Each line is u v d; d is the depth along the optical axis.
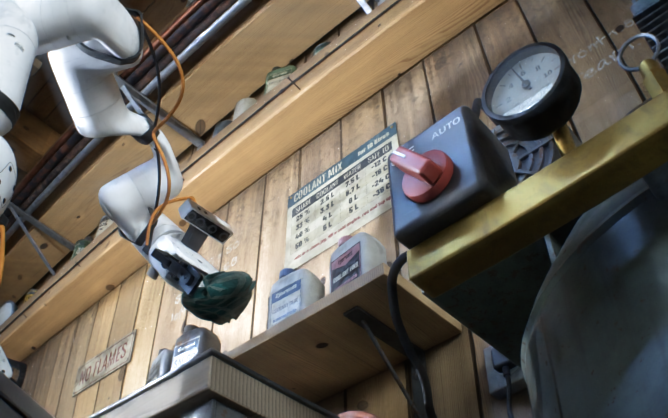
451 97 1.581
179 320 1.921
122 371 2.003
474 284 0.656
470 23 1.682
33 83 3.717
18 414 0.445
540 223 0.418
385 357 1.124
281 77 2.096
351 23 2.207
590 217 0.477
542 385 0.477
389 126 1.697
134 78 2.339
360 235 1.279
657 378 0.353
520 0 1.595
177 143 2.536
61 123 3.919
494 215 0.430
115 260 2.287
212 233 1.075
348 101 1.850
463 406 1.081
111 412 0.585
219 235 1.081
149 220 1.069
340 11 2.169
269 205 1.911
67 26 0.839
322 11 2.170
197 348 1.443
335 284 1.254
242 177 2.034
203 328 1.487
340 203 1.660
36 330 2.586
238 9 2.165
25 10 0.838
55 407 2.233
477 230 0.433
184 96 2.393
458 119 0.484
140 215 1.117
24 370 1.140
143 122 1.071
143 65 2.304
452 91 1.592
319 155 1.871
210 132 2.553
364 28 1.775
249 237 1.894
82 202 2.741
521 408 0.996
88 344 2.310
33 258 2.982
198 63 2.385
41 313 2.506
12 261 3.001
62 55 0.949
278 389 0.554
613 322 0.404
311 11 2.170
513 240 0.429
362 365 1.237
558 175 0.408
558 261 0.491
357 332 1.168
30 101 3.805
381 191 1.569
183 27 2.206
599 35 1.323
